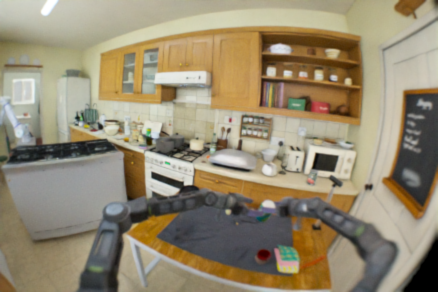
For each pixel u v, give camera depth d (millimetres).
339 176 994
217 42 1496
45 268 660
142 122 2487
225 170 1327
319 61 1178
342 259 587
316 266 446
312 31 1051
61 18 1568
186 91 2069
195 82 1496
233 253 663
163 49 1803
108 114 2918
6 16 922
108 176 1467
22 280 367
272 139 1623
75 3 1310
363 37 790
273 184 1115
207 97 1943
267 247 674
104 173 1436
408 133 332
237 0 1431
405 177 296
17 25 1271
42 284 476
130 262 1095
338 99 1233
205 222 925
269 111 1343
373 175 643
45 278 556
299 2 1179
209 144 1908
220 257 641
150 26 2269
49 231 1009
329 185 943
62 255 907
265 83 1416
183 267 610
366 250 132
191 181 1469
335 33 940
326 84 1134
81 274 215
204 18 1853
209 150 1881
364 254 133
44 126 2744
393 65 461
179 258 633
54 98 2908
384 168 534
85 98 3075
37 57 2360
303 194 1016
